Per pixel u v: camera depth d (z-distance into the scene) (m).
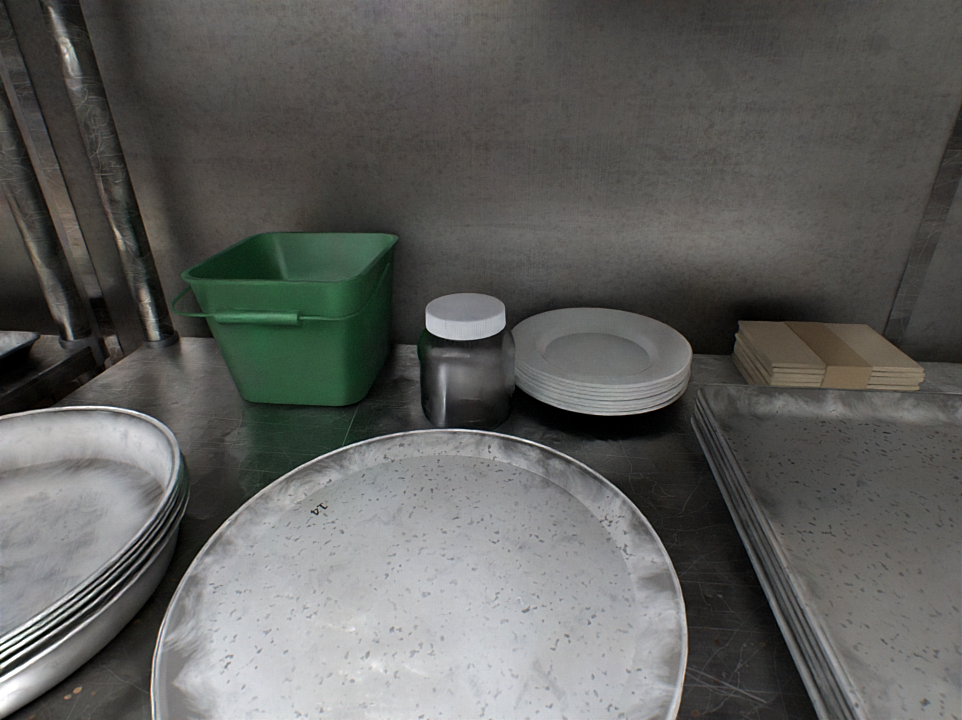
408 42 0.672
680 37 0.641
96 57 0.716
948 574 0.390
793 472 0.493
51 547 0.428
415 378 0.725
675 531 0.474
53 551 0.424
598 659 0.340
